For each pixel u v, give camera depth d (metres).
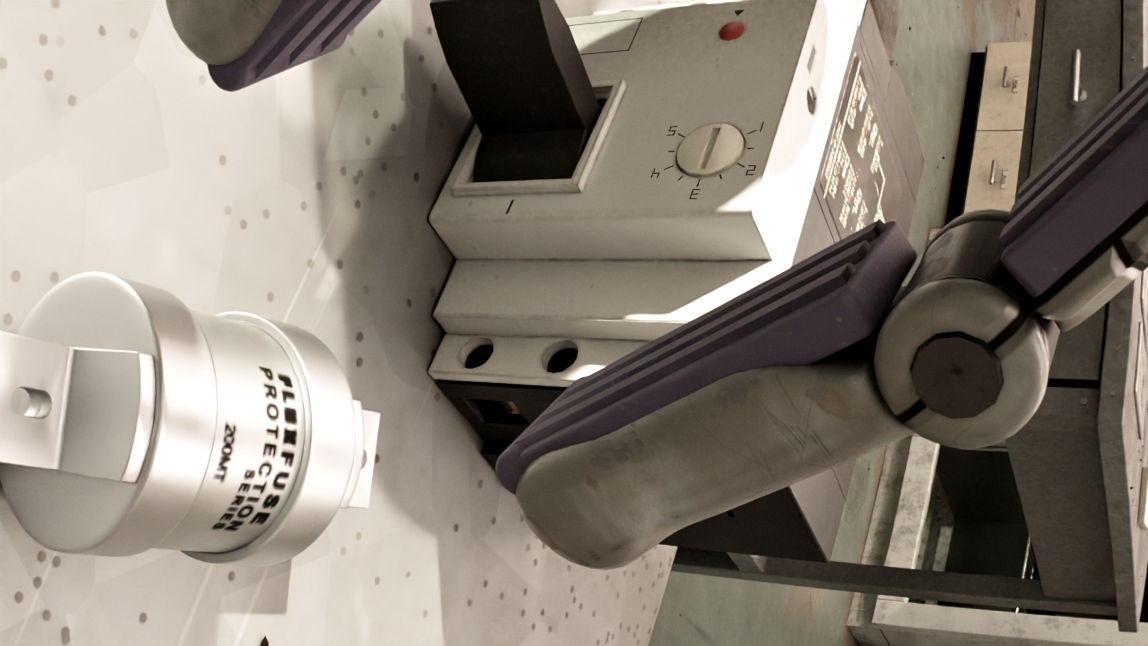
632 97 0.194
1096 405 1.404
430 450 0.200
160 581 0.151
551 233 0.189
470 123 0.206
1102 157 0.073
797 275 0.096
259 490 0.129
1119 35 1.683
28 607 0.133
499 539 0.218
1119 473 1.450
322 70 0.175
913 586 2.033
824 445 0.089
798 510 0.190
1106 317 1.469
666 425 0.093
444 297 0.199
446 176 0.201
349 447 0.138
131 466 0.113
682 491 0.096
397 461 0.193
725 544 0.210
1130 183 0.071
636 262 0.187
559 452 0.100
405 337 0.194
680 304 0.178
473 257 0.201
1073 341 1.461
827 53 0.195
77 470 0.116
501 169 0.195
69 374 0.119
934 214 3.966
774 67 0.185
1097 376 1.421
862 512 3.388
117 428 0.114
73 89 0.137
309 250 0.174
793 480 0.093
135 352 0.115
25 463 0.115
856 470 3.322
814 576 2.124
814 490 0.195
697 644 2.476
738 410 0.090
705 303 0.176
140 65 0.146
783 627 2.896
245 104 0.162
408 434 0.195
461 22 0.185
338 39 0.108
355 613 0.185
